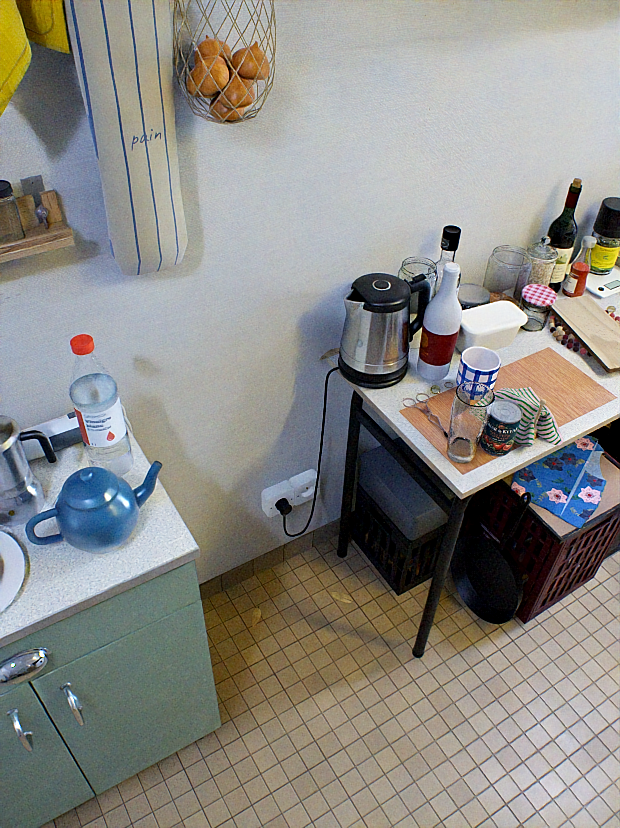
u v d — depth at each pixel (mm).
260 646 1911
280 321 1511
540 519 1717
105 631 1142
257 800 1618
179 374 1450
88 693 1230
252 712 1774
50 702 1184
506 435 1369
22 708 1151
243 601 2014
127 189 1045
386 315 1441
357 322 1473
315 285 1501
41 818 1434
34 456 1225
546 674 1863
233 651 1898
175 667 1337
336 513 2134
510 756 1702
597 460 1872
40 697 1159
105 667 1208
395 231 1529
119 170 1022
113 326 1291
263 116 1190
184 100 1099
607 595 2048
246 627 1954
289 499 1885
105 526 1039
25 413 1304
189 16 1023
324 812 1601
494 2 1293
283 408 1696
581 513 1734
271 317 1490
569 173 1727
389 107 1317
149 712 1394
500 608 1953
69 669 1154
